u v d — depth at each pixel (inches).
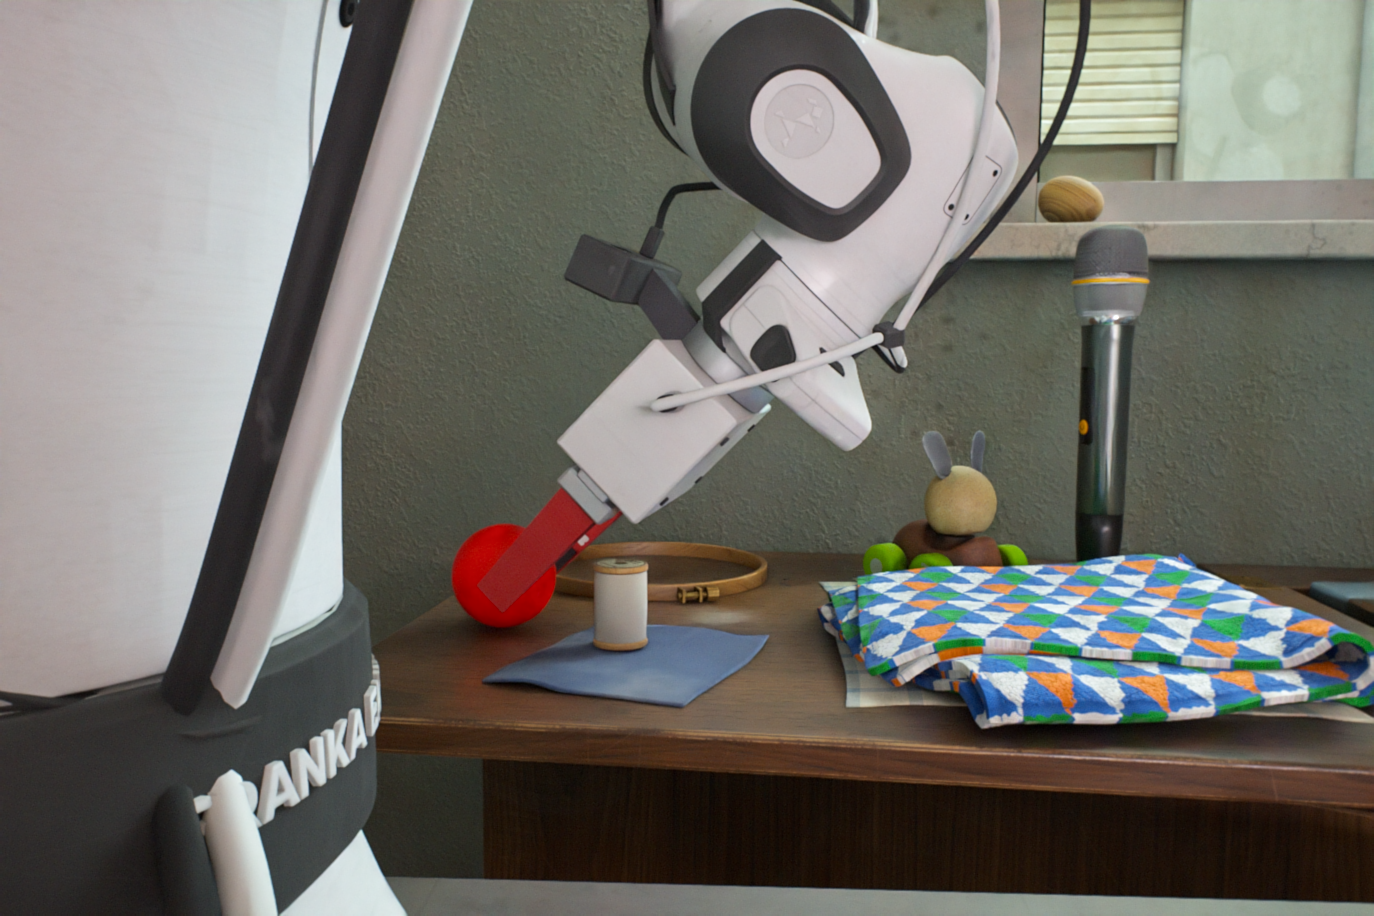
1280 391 34.98
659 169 36.96
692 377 20.86
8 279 4.32
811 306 21.08
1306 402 34.90
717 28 19.33
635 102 36.85
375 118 4.24
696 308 37.24
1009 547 28.88
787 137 18.95
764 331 20.85
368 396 39.11
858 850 21.76
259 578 4.87
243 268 5.17
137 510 4.79
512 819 26.59
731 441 23.91
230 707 5.09
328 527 6.21
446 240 38.18
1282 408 35.02
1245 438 35.25
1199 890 18.47
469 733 18.52
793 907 13.48
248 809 4.95
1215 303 34.99
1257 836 17.94
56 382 4.48
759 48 18.48
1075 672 18.55
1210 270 34.92
